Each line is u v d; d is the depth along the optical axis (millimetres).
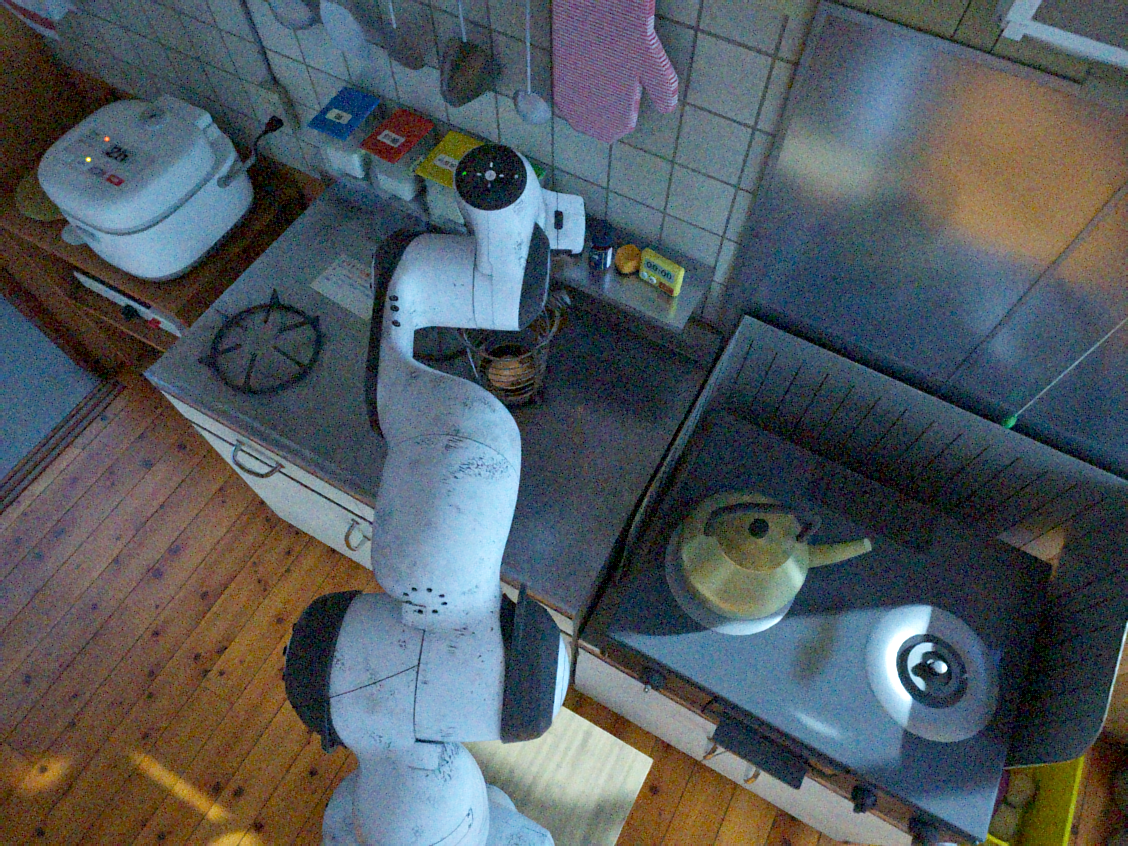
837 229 993
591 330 1393
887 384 1155
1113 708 1672
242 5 1228
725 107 933
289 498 1633
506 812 774
